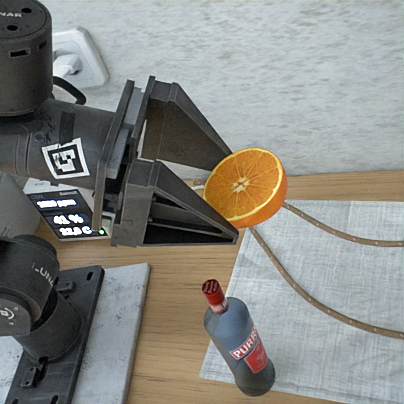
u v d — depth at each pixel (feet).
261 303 1.936
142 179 1.165
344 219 2.112
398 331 1.695
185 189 1.239
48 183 2.240
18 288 1.657
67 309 1.943
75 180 1.289
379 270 1.899
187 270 2.155
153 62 2.146
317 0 1.810
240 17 1.920
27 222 2.519
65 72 2.122
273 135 2.273
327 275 1.942
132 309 2.044
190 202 1.232
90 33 2.116
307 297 1.872
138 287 2.116
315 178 2.333
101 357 1.924
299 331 1.812
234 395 1.717
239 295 1.989
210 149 1.481
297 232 2.134
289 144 2.288
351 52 1.918
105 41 2.127
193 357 1.859
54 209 2.313
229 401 1.707
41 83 1.171
